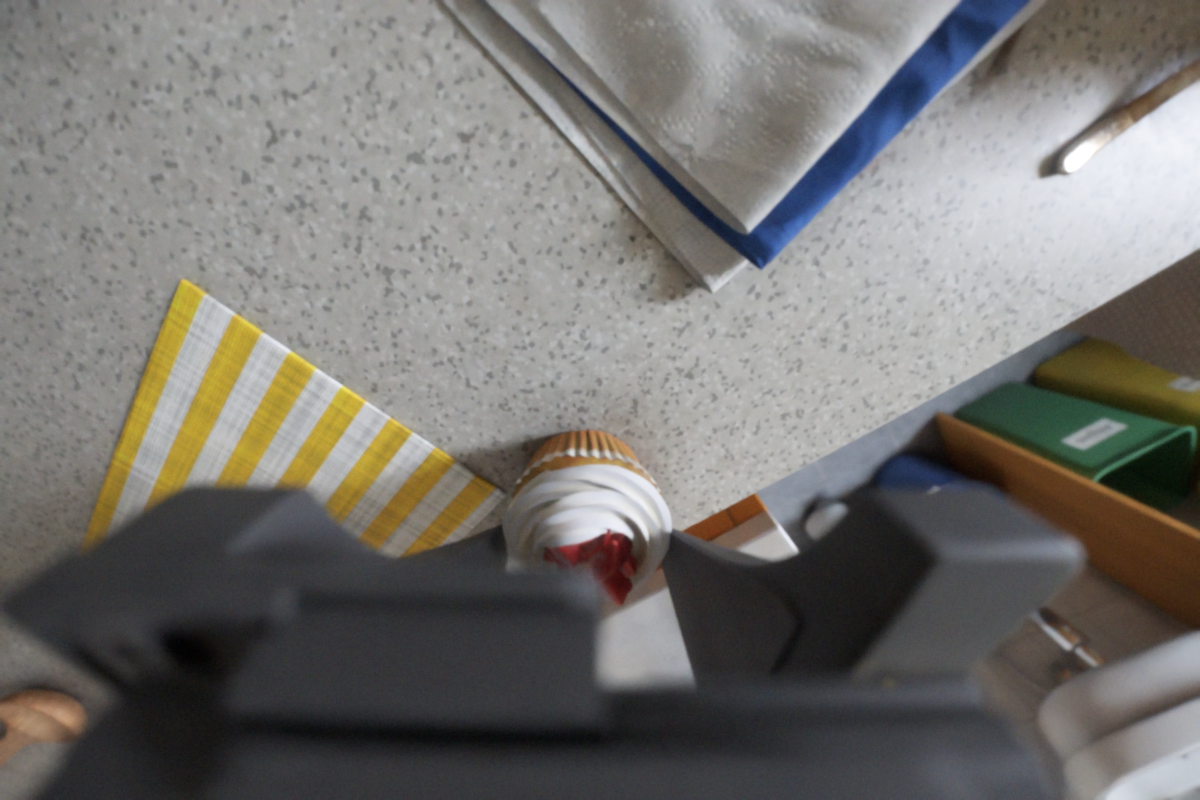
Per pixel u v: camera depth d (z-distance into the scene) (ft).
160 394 0.442
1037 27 0.321
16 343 0.414
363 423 0.467
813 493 4.379
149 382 0.435
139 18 0.299
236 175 0.353
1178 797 1.939
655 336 0.437
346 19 0.308
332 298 0.407
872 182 0.374
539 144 0.353
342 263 0.392
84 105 0.322
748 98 0.304
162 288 0.395
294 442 0.476
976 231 0.397
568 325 0.429
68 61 0.308
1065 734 2.000
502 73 0.328
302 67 0.320
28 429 0.463
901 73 0.297
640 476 0.412
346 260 0.391
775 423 0.493
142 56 0.310
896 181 0.375
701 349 0.446
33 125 0.326
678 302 0.421
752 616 0.222
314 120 0.337
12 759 0.875
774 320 0.434
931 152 0.364
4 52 0.301
